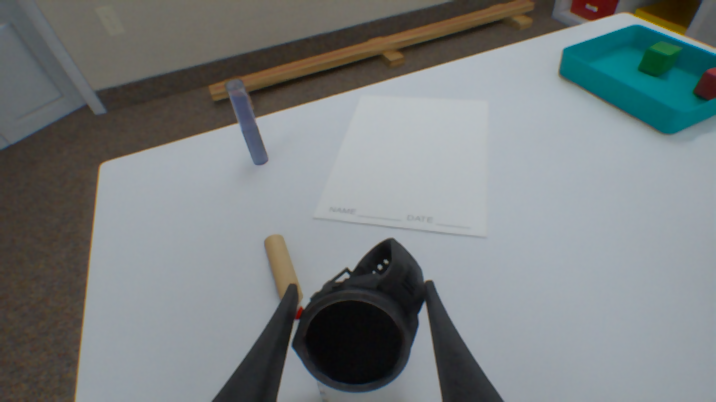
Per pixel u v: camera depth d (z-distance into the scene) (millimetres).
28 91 1748
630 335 248
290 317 166
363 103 452
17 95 1720
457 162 370
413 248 308
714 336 243
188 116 1810
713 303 258
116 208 368
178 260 319
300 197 358
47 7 1559
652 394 224
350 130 418
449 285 283
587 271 282
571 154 367
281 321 156
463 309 270
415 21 2195
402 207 337
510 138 390
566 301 267
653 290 268
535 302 269
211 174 390
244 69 2011
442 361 135
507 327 258
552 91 440
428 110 432
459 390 122
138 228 348
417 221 325
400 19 2153
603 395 226
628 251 290
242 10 1836
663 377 230
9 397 983
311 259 309
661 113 366
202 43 1865
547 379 235
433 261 299
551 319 260
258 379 129
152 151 425
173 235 339
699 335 245
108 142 1719
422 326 264
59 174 1592
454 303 273
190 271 311
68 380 1001
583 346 246
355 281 159
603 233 303
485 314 266
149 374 257
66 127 1833
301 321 157
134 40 1750
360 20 2083
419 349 253
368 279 158
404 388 238
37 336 1095
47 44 1639
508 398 229
